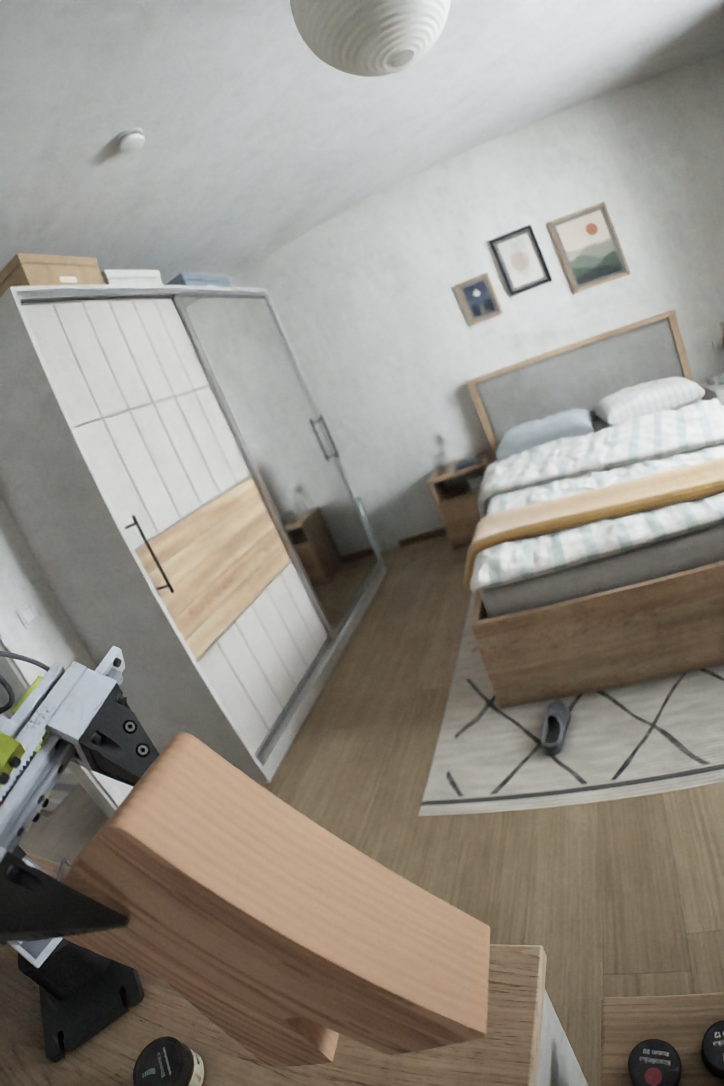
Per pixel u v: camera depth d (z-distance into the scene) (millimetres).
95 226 1933
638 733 1416
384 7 791
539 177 2708
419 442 3714
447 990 179
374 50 892
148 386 2041
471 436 3566
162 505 1960
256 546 2454
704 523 1371
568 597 1615
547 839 1236
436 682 2200
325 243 3330
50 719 237
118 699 261
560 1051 341
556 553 1618
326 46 907
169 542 1943
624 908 950
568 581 1595
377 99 1830
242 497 2455
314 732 2218
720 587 1392
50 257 1711
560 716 1583
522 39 1606
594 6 1430
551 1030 328
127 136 1396
